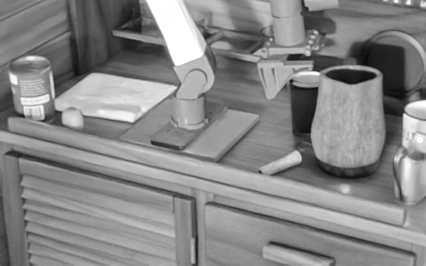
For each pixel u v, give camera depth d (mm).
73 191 2156
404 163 1853
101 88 2336
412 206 1882
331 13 2177
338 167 1959
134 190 2069
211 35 2498
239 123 2153
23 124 2136
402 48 2133
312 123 1980
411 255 1842
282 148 2083
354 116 1909
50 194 2193
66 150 2107
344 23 2172
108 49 2479
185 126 2114
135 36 2448
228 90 2327
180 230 2054
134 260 2143
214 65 2086
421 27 2099
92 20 2401
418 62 2126
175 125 2119
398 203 1891
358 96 1894
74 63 2400
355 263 1894
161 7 2017
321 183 1959
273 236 1955
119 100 2279
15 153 2197
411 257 1838
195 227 2053
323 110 1934
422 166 1860
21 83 2142
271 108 2244
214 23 2480
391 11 2114
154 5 2016
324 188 1942
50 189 2178
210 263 2052
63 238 2214
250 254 1997
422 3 2069
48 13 2291
